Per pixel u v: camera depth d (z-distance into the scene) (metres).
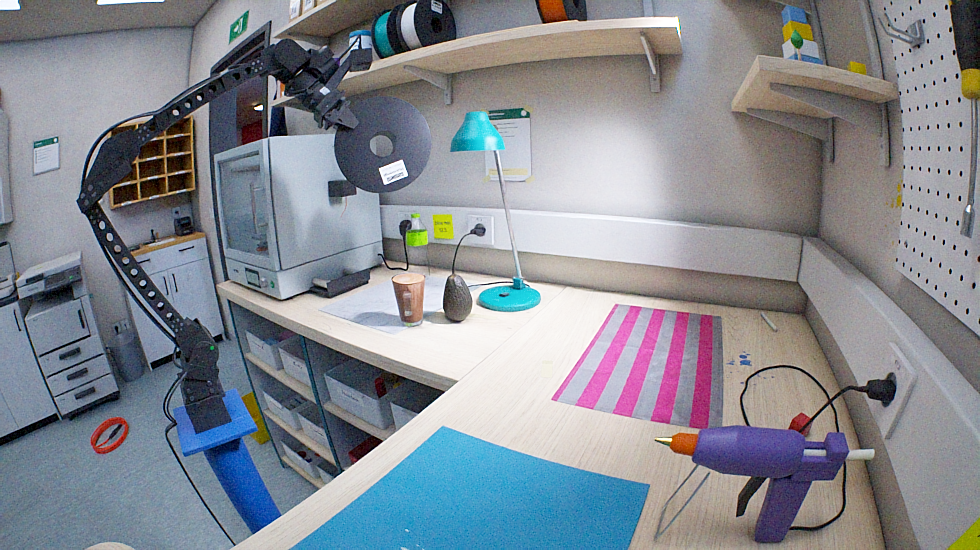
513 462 0.452
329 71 0.706
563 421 0.532
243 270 1.116
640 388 0.594
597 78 0.939
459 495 0.396
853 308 0.394
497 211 1.122
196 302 2.388
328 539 0.312
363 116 0.723
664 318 0.857
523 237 1.096
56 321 1.135
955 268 0.154
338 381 1.056
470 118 0.797
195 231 2.544
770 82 0.425
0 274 0.919
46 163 1.251
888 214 0.349
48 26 0.833
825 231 0.672
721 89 0.784
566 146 1.031
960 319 0.138
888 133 0.319
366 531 0.332
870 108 0.334
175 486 1.106
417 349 0.769
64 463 0.821
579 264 1.094
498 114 1.104
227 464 0.577
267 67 0.604
